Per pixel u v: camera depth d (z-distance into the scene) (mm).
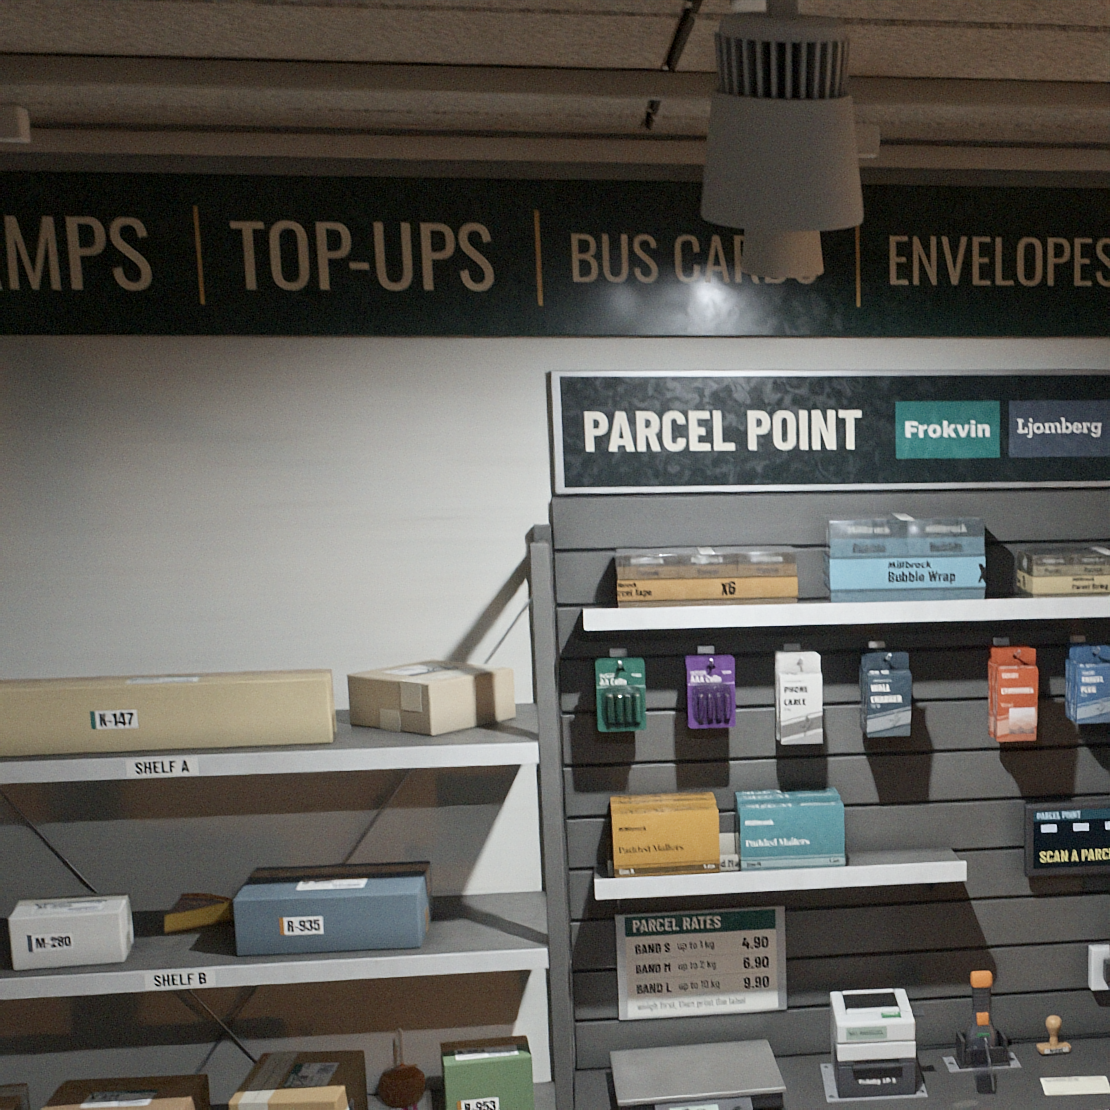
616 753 3914
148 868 3804
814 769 3998
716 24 2390
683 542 3860
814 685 3804
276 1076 3697
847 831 4036
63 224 3521
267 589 3748
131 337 3618
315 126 3593
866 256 3802
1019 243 3854
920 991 4133
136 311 3572
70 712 3386
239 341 3654
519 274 3686
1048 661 4049
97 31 2470
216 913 3726
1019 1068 4045
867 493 3923
